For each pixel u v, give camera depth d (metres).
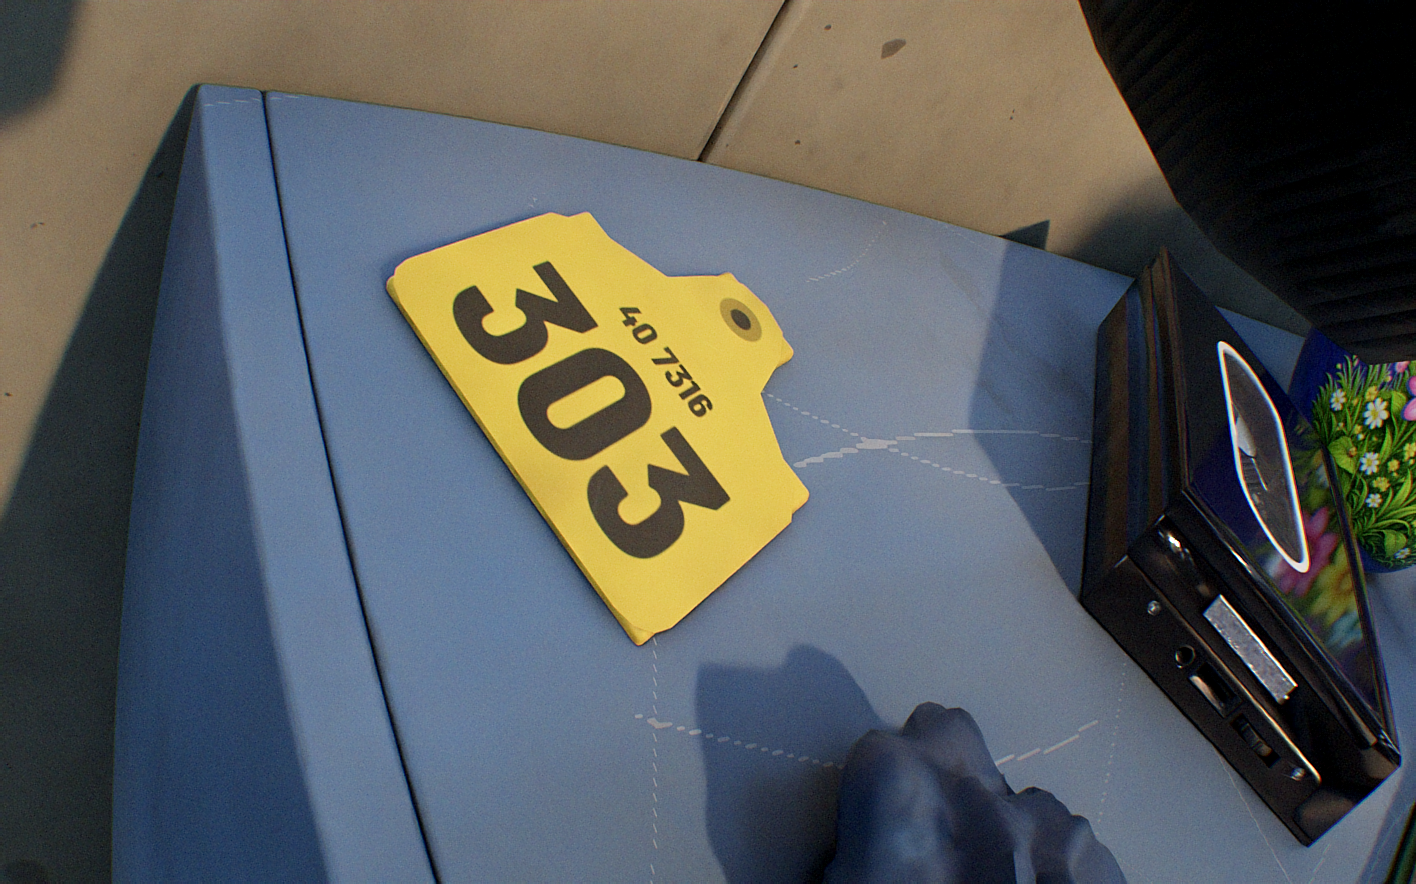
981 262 0.265
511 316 0.150
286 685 0.102
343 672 0.106
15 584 0.198
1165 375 0.216
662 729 0.126
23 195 0.141
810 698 0.142
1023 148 0.264
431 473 0.129
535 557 0.130
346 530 0.118
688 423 0.158
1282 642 0.180
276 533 0.111
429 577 0.120
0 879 0.282
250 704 0.114
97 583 0.213
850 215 0.236
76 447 0.183
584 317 0.159
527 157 0.179
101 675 0.237
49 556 0.199
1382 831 0.228
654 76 0.194
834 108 0.222
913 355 0.214
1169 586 0.186
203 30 0.141
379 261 0.144
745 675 0.138
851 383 0.194
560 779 0.114
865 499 0.176
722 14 0.190
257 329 0.125
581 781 0.115
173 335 0.152
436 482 0.128
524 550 0.130
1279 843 0.192
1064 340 0.268
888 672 0.154
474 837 0.104
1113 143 0.282
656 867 0.114
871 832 0.112
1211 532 0.178
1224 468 0.197
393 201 0.153
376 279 0.142
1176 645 0.190
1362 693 0.181
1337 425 0.307
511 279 0.154
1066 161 0.278
